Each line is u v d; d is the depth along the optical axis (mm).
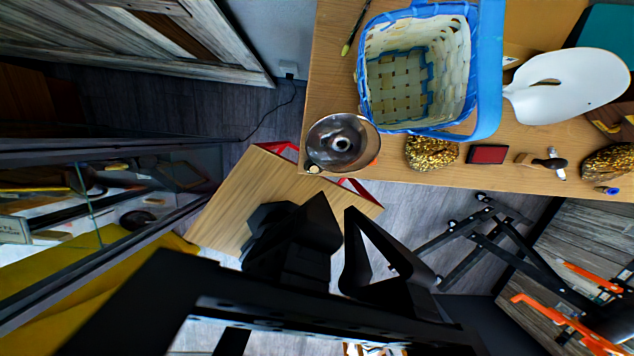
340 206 590
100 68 1023
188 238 610
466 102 274
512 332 1479
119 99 1082
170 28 537
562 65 281
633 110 325
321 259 70
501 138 404
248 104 1120
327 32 323
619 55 280
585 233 1229
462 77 270
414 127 304
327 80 350
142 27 546
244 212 584
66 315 779
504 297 1647
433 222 1491
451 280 1538
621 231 1092
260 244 96
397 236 1527
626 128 364
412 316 79
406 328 70
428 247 1408
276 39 594
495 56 150
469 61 257
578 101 307
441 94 317
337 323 59
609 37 271
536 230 1533
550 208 1466
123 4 431
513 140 407
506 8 254
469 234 1378
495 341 1393
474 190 1400
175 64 778
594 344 677
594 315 775
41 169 413
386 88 357
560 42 271
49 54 802
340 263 1608
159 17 486
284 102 1124
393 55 327
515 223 1350
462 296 1797
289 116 1154
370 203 591
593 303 802
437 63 305
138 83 1056
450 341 79
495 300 1728
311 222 71
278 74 940
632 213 1066
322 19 316
